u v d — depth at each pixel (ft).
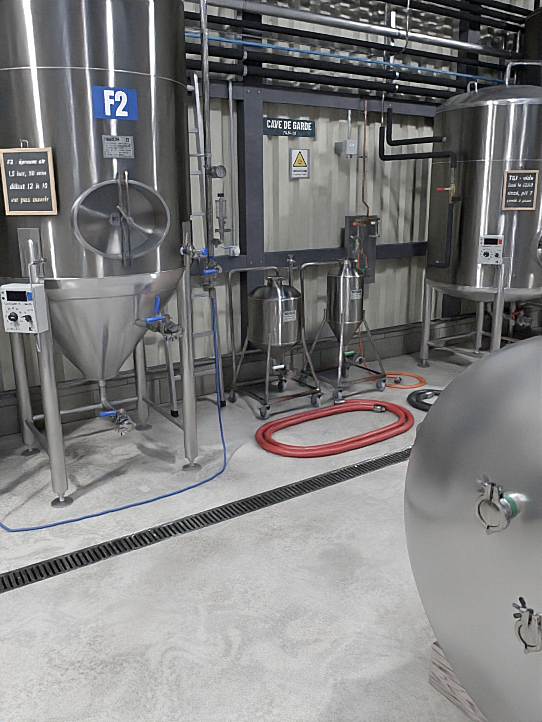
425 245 18.612
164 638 6.982
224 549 8.747
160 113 9.128
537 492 3.799
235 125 14.675
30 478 10.966
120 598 7.684
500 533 4.064
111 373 10.993
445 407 4.763
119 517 9.629
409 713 5.927
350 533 9.133
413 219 18.782
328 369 17.540
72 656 6.702
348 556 8.553
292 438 12.695
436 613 4.910
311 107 15.887
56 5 8.006
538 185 14.469
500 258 14.526
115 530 9.255
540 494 3.779
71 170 8.580
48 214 8.595
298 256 16.097
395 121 17.372
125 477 10.994
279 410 14.332
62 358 13.624
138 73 8.698
